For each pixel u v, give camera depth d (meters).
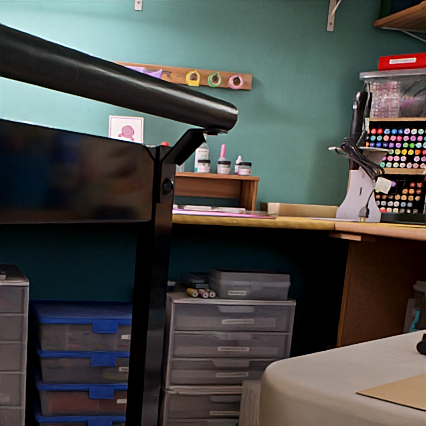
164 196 0.653
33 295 2.496
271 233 2.618
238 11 2.414
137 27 2.361
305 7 2.456
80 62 0.426
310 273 2.685
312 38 2.485
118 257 2.525
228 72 2.438
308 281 2.691
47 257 2.475
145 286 0.704
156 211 0.649
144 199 0.631
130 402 0.735
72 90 0.435
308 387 0.343
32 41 0.388
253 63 2.464
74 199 0.541
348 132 2.589
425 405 0.317
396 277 2.119
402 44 2.554
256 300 2.054
